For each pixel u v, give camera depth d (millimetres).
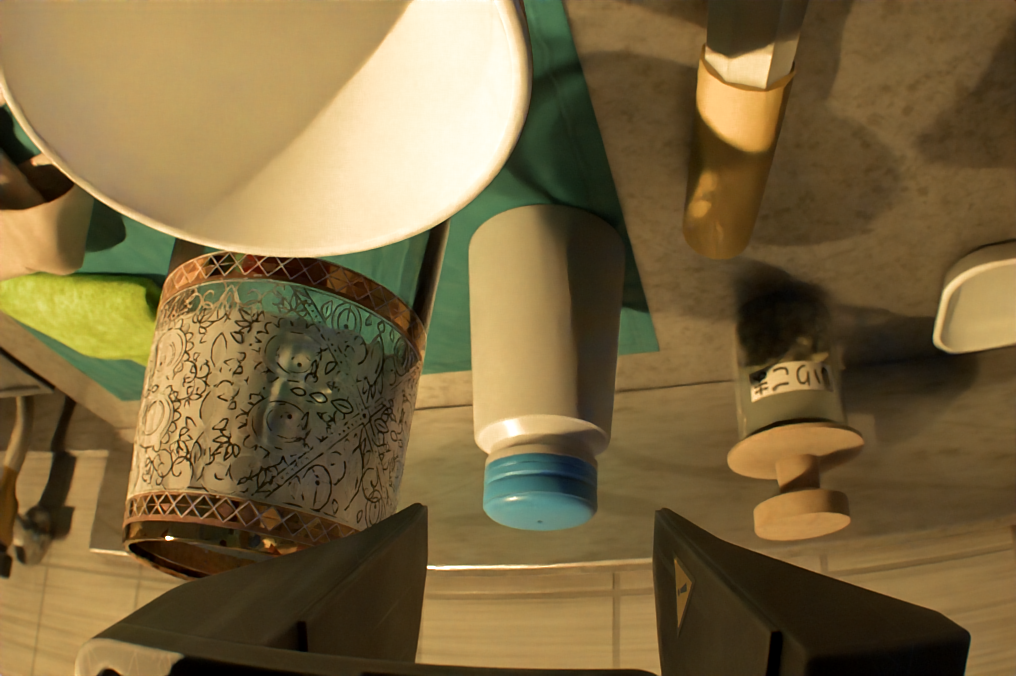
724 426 392
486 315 273
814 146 252
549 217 280
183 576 172
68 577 469
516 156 263
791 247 303
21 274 313
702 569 106
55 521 498
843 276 319
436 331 367
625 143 256
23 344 398
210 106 145
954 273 295
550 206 282
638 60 224
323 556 103
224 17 152
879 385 378
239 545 134
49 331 351
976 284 311
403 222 137
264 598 82
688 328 360
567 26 213
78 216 266
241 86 151
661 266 318
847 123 241
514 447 249
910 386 373
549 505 241
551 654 371
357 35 161
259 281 157
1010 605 315
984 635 312
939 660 68
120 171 130
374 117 149
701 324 357
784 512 286
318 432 150
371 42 159
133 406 468
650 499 383
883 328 355
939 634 69
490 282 277
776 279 323
